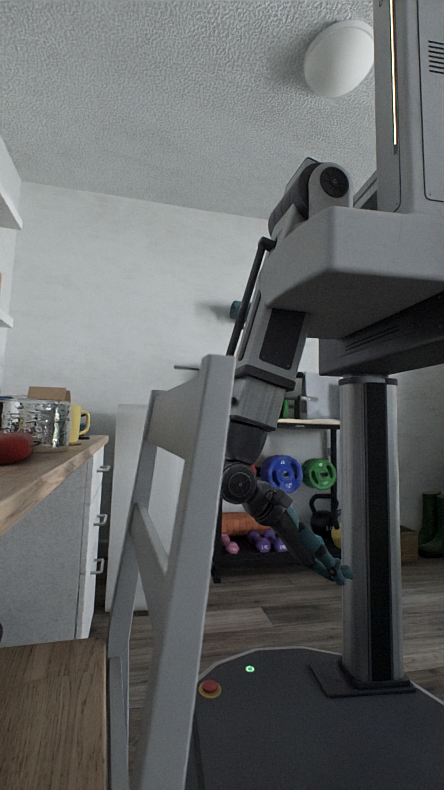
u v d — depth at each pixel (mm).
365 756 602
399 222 472
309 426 1998
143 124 1784
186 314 2381
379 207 561
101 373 2225
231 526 2122
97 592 1668
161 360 2313
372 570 778
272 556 1877
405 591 1778
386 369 776
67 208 2285
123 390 2243
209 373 282
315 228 480
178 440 362
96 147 1945
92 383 2207
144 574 397
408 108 507
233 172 2105
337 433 2528
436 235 477
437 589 1812
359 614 769
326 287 510
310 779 559
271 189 2246
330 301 566
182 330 2364
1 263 1993
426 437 2681
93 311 2253
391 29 548
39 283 2201
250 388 593
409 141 501
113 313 2279
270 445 2412
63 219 2272
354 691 739
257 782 552
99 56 1457
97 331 2246
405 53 518
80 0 1264
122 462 1512
